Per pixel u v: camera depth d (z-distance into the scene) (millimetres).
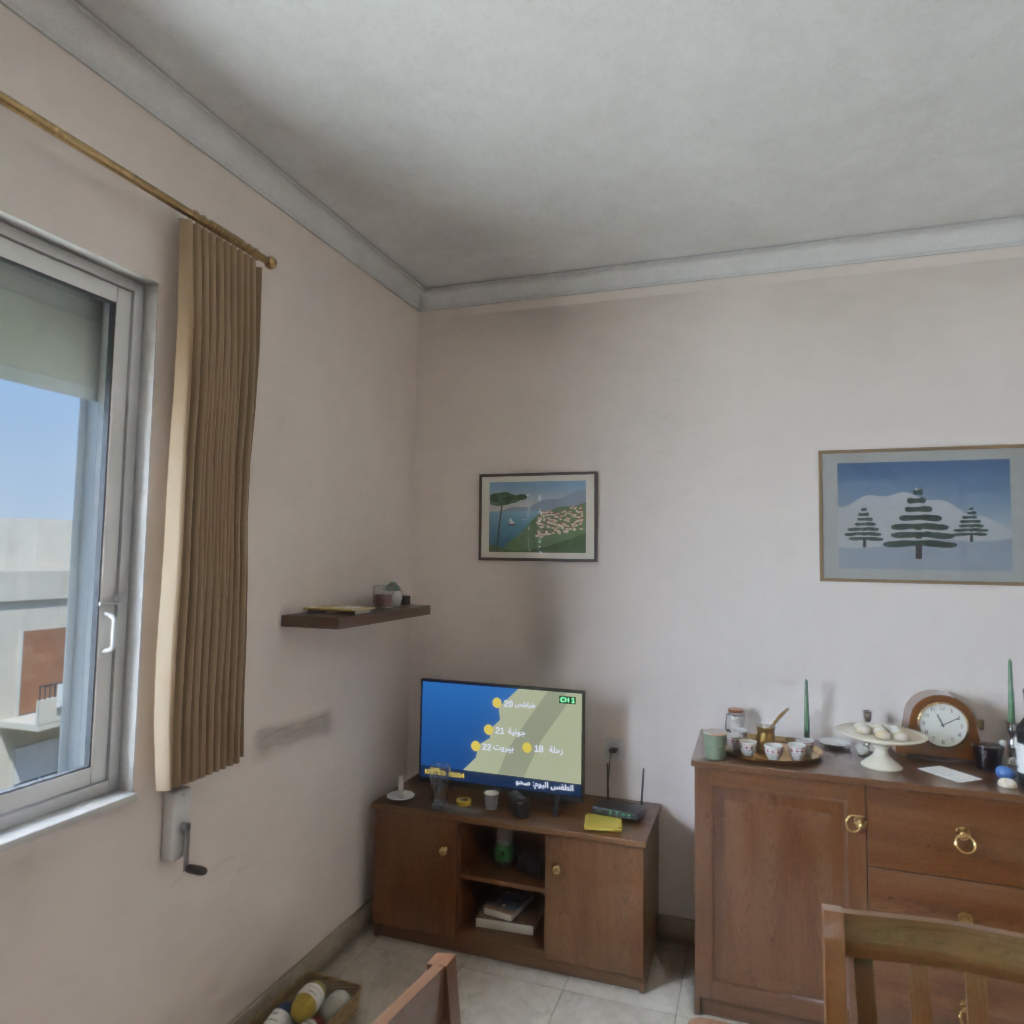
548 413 3169
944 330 2674
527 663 3119
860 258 2774
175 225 1984
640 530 2997
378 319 3055
